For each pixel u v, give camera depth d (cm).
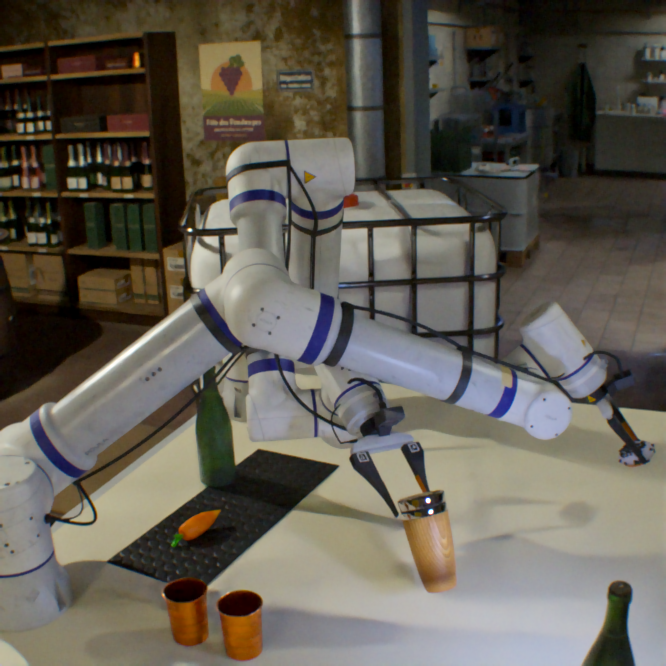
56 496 370.2
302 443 228.5
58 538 185.3
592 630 147.8
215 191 410.6
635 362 503.0
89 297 621.9
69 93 597.5
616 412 186.8
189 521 183.0
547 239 826.7
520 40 1229.6
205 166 587.1
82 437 165.3
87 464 168.7
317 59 532.3
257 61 547.8
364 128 508.4
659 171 1176.9
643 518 183.1
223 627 144.2
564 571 166.3
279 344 151.2
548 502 192.8
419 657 144.3
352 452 160.1
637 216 927.2
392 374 157.1
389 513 192.1
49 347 571.6
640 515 184.4
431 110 861.0
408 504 149.7
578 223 896.7
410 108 516.9
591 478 202.3
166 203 578.8
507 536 180.2
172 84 569.8
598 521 183.4
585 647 143.5
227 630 143.5
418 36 512.2
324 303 152.6
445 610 156.8
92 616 157.9
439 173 731.7
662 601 154.0
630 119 1170.6
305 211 203.5
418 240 325.6
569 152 1187.4
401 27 504.9
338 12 517.3
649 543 173.4
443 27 878.5
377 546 179.3
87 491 374.3
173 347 163.1
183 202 597.6
